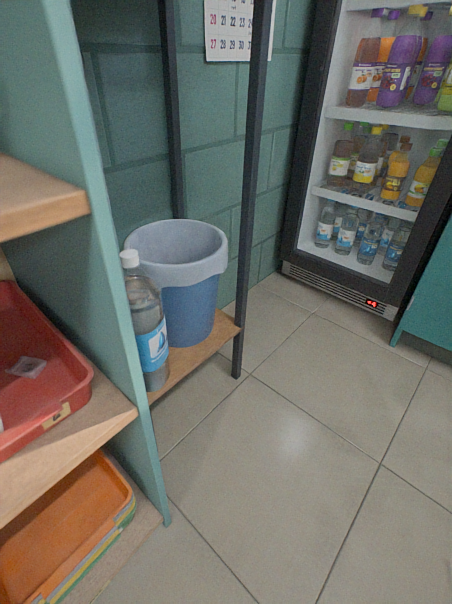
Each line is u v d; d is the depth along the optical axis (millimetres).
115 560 582
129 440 538
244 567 622
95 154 235
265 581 607
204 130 810
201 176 870
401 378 988
